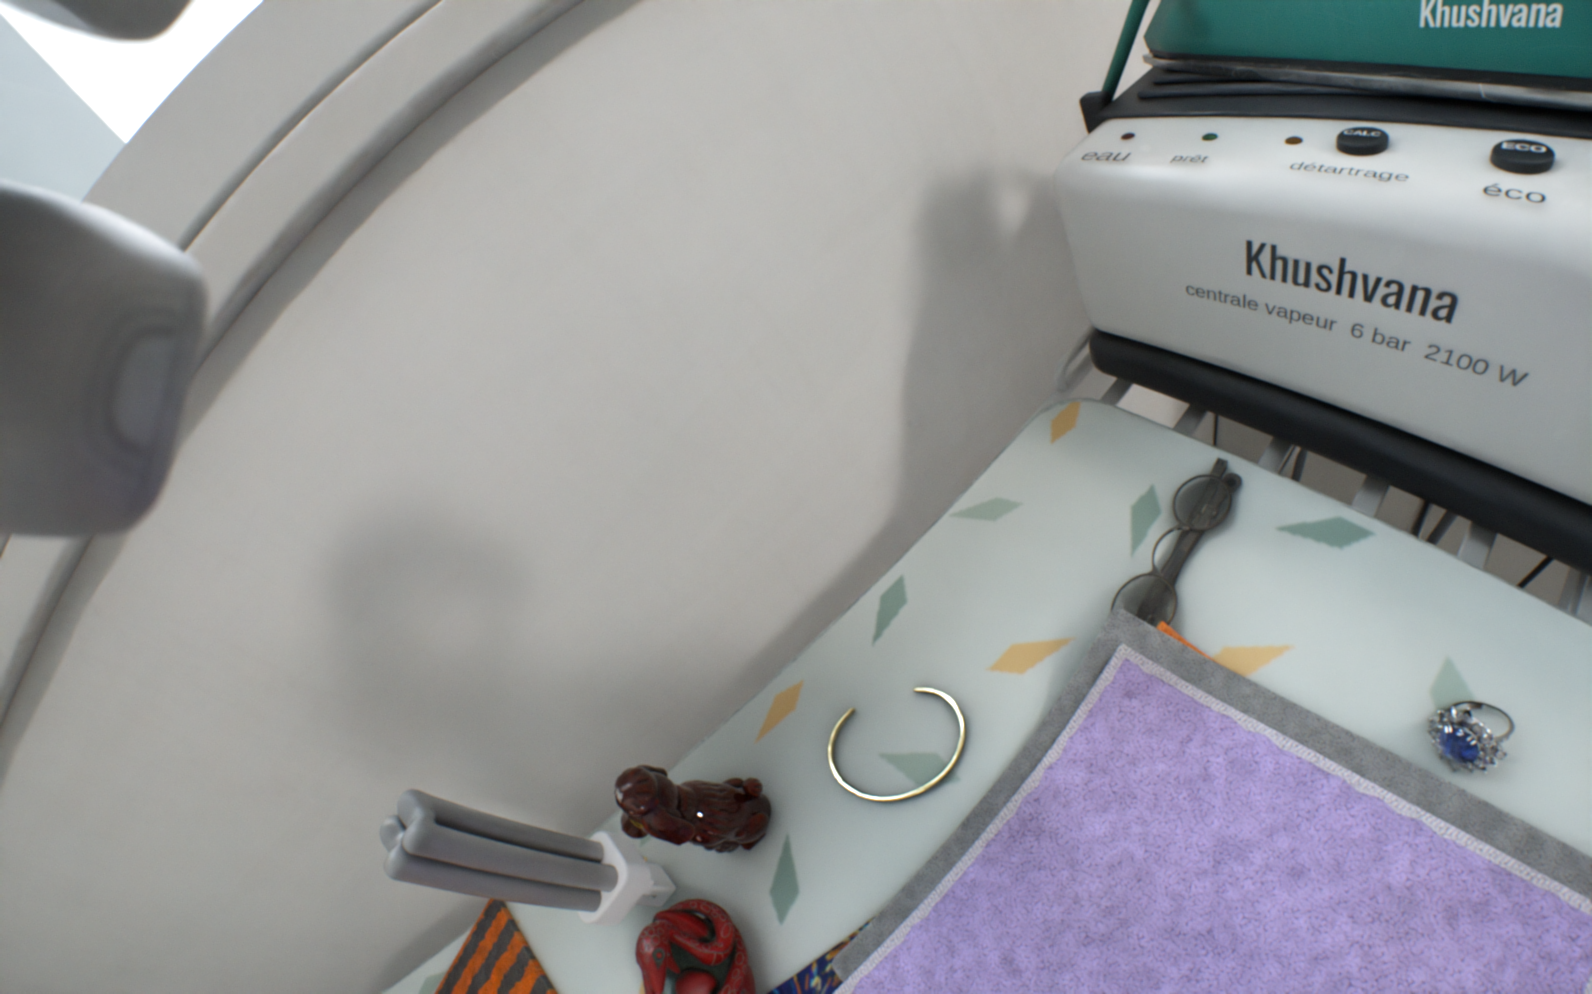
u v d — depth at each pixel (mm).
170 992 258
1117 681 170
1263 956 94
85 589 166
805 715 245
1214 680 154
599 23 197
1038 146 341
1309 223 131
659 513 321
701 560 351
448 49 158
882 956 151
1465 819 81
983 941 139
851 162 284
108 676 182
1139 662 168
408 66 154
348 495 228
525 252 228
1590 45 54
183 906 244
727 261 277
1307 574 155
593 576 317
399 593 260
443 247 209
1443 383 118
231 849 253
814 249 298
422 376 227
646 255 256
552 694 338
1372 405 149
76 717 175
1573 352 75
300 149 147
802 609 417
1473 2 75
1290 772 121
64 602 160
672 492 320
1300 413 186
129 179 162
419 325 218
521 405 257
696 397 302
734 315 292
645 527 321
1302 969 86
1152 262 205
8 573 128
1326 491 597
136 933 227
